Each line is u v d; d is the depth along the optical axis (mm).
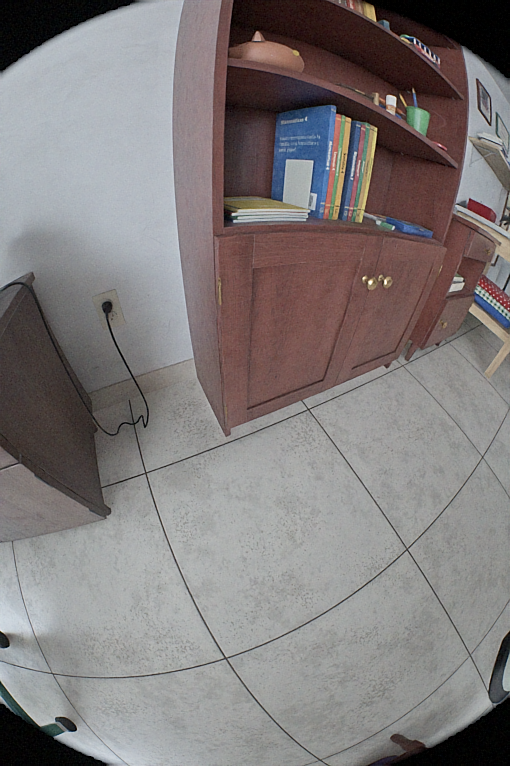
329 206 420
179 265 613
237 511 620
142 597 437
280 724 180
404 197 595
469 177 671
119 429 765
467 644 237
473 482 640
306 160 368
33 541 464
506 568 379
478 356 1158
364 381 954
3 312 255
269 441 768
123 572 474
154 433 766
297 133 344
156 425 786
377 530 575
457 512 576
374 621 395
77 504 385
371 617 405
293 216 386
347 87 196
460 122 218
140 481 655
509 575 354
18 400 288
